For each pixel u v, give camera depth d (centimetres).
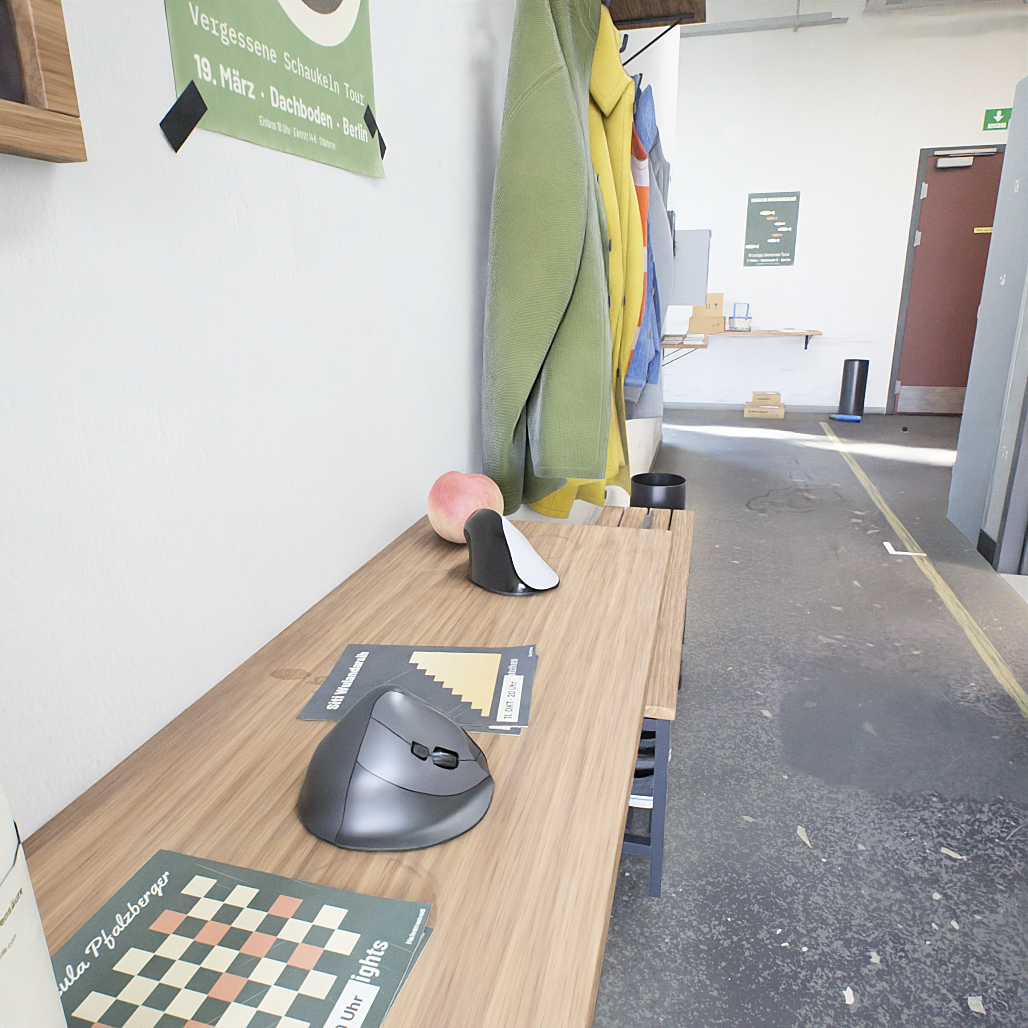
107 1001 29.6
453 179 94.5
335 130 65.1
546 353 100.9
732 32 582.8
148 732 47.2
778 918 142.2
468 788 40.3
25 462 37.5
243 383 54.6
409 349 84.1
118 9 41.4
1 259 35.6
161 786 42.4
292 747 45.7
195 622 51.0
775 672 230.4
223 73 50.2
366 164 70.9
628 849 145.7
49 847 37.9
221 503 52.9
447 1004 29.3
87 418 41.1
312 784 39.3
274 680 53.5
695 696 217.9
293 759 44.6
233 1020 28.7
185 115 46.9
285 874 35.9
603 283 102.8
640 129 179.5
